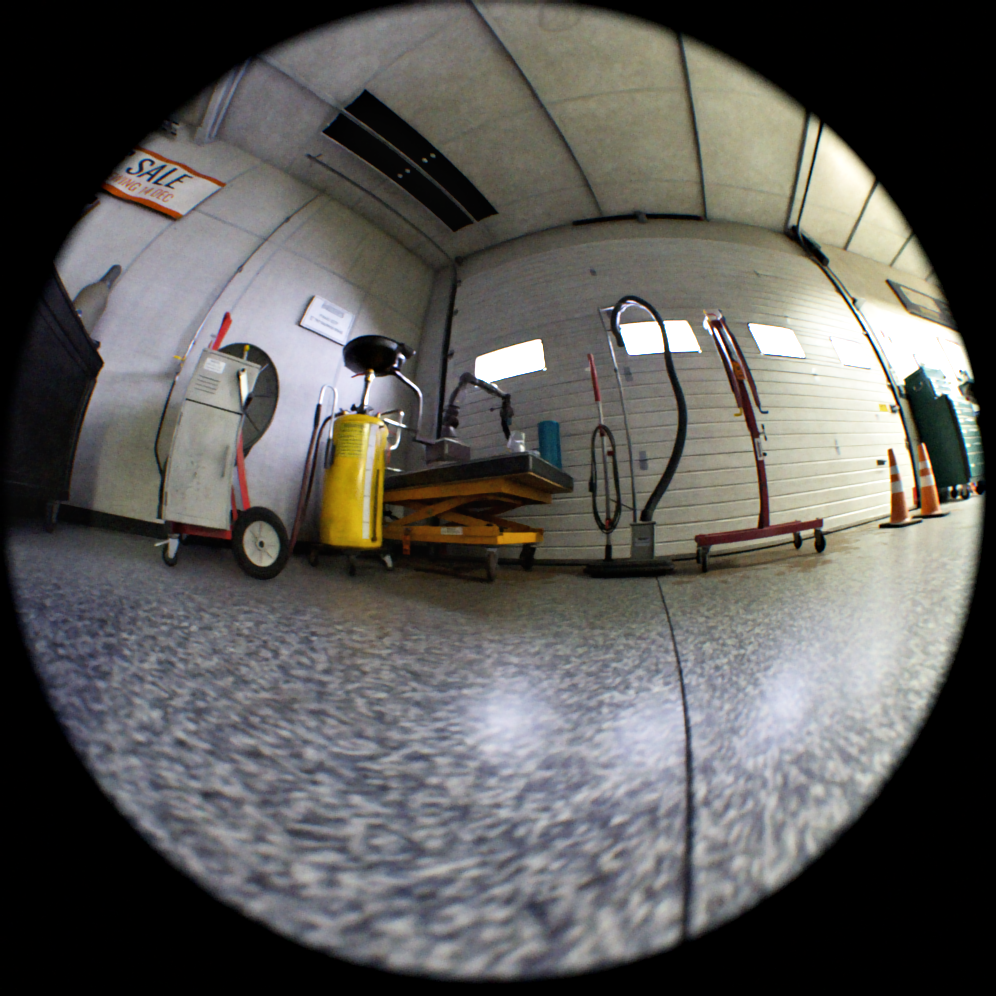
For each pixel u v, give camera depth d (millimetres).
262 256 894
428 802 82
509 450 1200
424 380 2640
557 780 109
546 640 466
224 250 528
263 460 1351
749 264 881
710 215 955
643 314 1567
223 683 118
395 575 1216
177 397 652
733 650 225
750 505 1100
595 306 1779
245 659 194
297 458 1604
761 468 748
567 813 67
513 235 2347
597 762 122
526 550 1548
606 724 179
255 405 821
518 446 1188
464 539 1259
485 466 1191
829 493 647
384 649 389
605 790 83
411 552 2397
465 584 1093
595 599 757
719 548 1194
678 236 1342
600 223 1836
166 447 622
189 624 175
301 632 368
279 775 52
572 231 2014
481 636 499
